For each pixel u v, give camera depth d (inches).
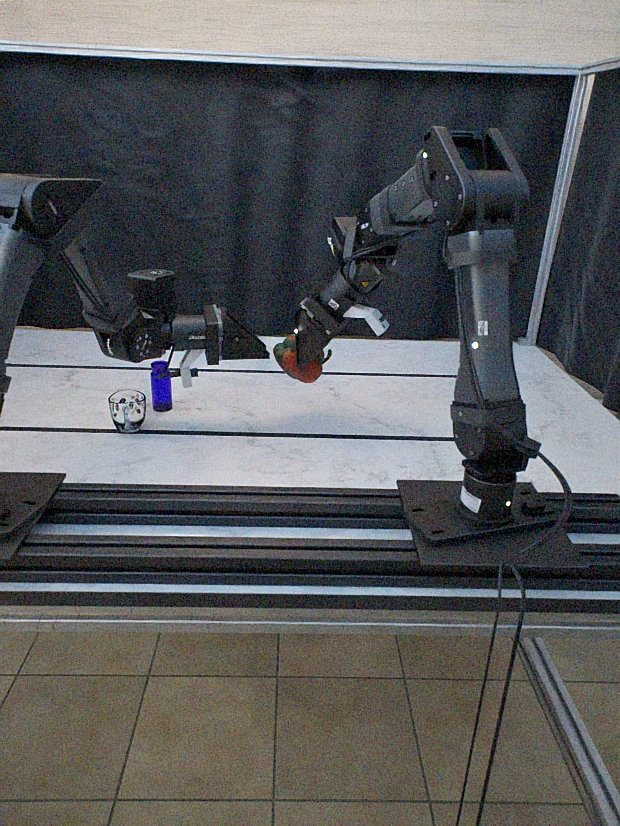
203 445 41.44
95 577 28.56
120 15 56.48
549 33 57.61
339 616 30.18
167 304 39.29
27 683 63.81
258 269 61.55
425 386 52.46
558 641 71.55
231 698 62.86
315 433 43.65
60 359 55.30
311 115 56.32
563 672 67.48
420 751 58.30
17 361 54.47
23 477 33.43
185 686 64.01
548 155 57.85
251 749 57.86
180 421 44.66
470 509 30.26
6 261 28.76
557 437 44.40
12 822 51.43
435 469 39.57
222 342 40.93
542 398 50.92
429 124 56.54
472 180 27.20
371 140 56.97
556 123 56.83
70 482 36.67
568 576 29.38
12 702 61.72
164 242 60.34
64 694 62.72
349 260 38.38
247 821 51.99
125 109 55.54
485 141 29.84
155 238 60.00
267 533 32.72
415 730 60.29
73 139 56.42
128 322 36.44
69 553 28.11
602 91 52.62
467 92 55.53
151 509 32.90
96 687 63.58
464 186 26.97
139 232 59.41
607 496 34.19
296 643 69.78
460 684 65.46
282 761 56.89
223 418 45.37
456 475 38.97
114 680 64.43
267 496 32.96
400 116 56.34
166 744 58.06
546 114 56.19
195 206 59.11
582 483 38.62
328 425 44.90
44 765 55.90
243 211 59.33
